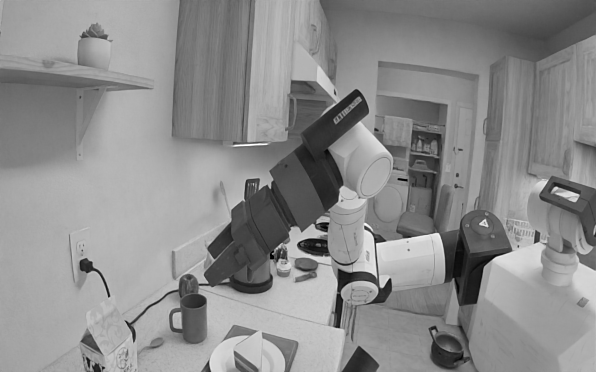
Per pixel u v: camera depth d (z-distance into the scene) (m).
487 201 2.214
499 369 0.361
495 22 2.073
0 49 0.401
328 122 0.371
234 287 1.091
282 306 1.017
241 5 0.880
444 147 4.413
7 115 0.444
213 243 0.451
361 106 0.372
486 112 2.323
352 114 0.372
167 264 1.071
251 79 0.911
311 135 0.371
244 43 0.894
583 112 1.224
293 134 2.138
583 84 1.207
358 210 0.468
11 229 0.477
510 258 0.412
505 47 2.177
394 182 4.911
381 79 4.591
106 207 0.760
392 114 5.498
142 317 0.843
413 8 2.289
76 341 0.663
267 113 1.101
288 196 0.382
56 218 0.597
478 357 0.416
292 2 1.221
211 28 0.922
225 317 0.918
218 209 1.435
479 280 0.502
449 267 0.533
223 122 0.951
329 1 2.469
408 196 5.217
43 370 0.541
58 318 0.606
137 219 0.893
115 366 0.391
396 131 4.664
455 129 4.305
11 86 0.443
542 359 0.277
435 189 4.928
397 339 2.451
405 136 4.629
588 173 1.316
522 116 1.916
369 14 2.539
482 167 2.388
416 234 3.501
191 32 0.947
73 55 0.588
